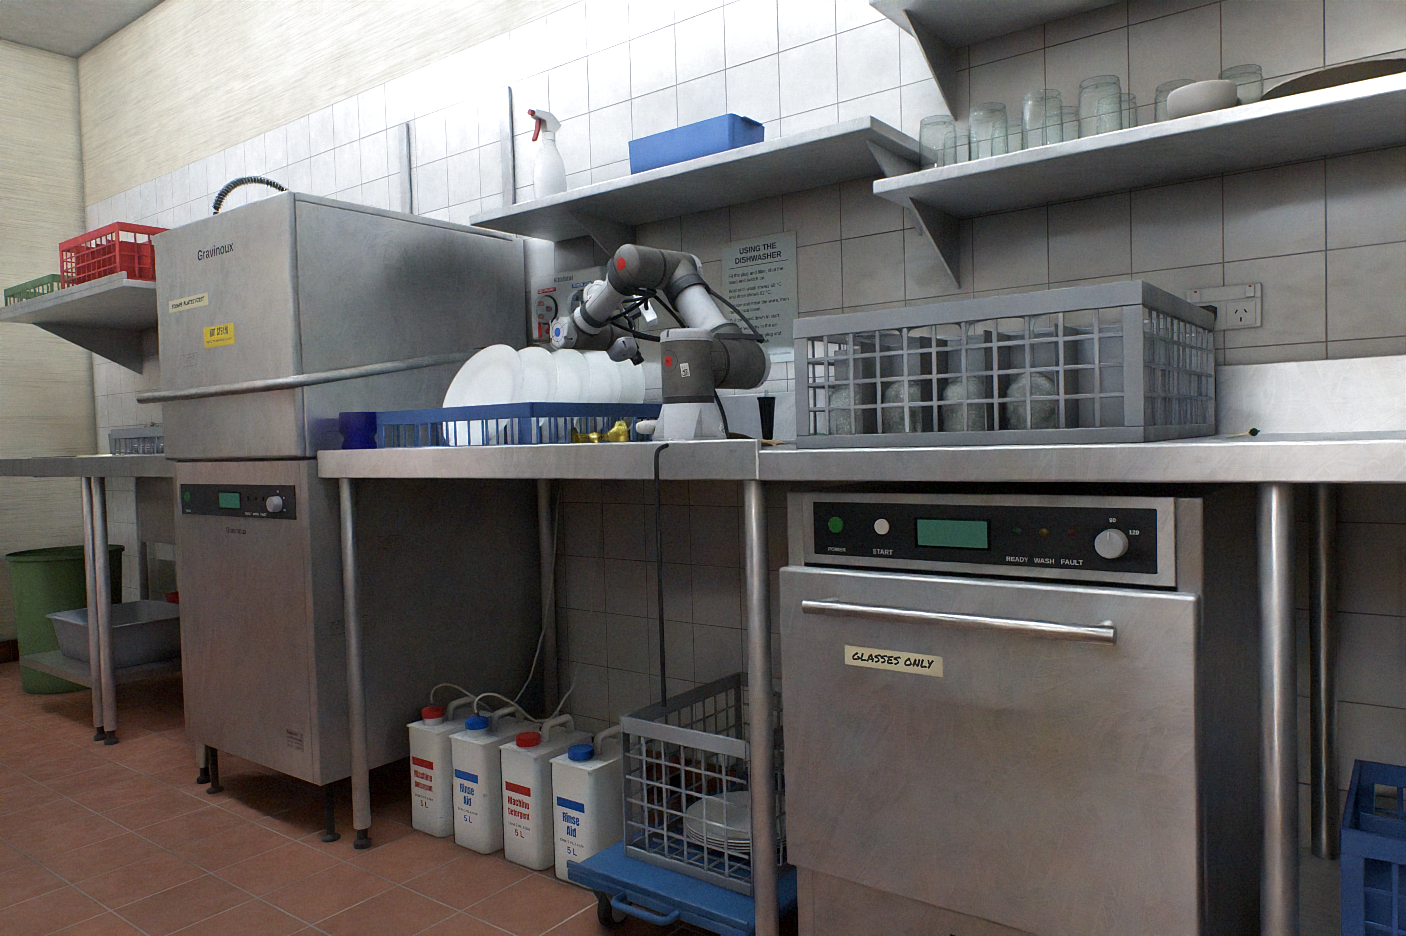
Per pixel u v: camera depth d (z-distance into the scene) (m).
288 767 2.261
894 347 1.485
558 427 2.182
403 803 2.462
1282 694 1.064
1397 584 1.539
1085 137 1.513
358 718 2.183
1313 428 1.585
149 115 4.102
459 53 2.865
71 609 3.700
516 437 2.098
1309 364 1.585
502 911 1.880
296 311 2.137
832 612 1.333
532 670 2.529
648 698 2.524
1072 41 1.804
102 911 1.930
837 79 2.106
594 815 1.948
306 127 3.378
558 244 2.650
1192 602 1.111
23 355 4.350
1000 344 1.278
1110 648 1.168
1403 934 1.138
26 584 3.663
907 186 1.697
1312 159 1.583
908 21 1.769
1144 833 1.154
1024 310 1.255
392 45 3.060
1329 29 1.561
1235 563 1.321
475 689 2.536
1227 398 1.660
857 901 1.435
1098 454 1.140
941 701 1.305
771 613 2.275
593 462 1.643
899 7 1.741
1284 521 1.057
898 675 1.343
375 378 2.298
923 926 1.372
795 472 1.397
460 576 2.498
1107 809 1.179
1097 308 1.201
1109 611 1.167
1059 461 1.168
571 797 1.973
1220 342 1.677
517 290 2.698
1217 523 1.208
